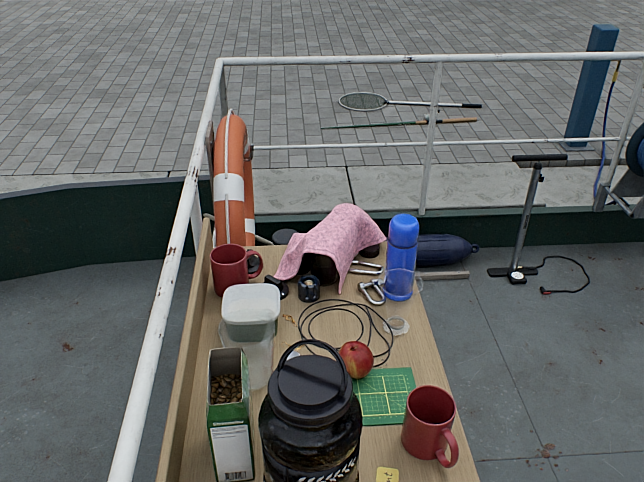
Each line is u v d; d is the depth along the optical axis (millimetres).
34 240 2652
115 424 2054
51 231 2657
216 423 858
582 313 2554
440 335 2433
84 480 1874
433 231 2879
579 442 2006
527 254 2915
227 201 1583
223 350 938
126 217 2699
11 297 2613
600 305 2599
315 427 761
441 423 1021
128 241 2773
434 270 2800
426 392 996
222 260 1348
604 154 3806
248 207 2109
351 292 1345
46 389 2181
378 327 1249
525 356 2339
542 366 2295
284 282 1359
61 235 2684
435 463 978
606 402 2150
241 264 1284
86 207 2640
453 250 2749
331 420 765
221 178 1602
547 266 2834
